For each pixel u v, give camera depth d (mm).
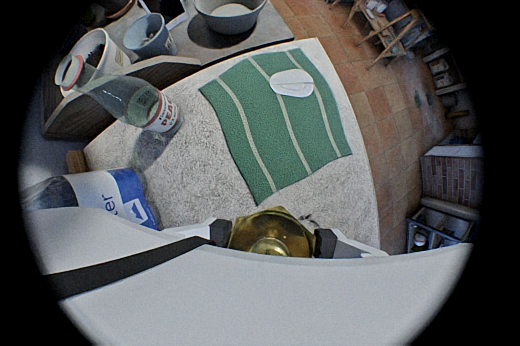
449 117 1130
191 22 242
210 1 212
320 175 250
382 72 1091
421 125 1171
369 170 255
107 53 164
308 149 242
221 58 261
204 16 190
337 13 1004
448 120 1184
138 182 209
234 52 257
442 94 1137
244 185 246
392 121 1151
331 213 259
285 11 996
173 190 243
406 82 1108
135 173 211
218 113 229
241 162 238
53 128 147
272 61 222
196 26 245
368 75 1093
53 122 138
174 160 237
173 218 248
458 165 736
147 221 201
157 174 239
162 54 216
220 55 257
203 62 257
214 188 245
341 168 250
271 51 223
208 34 249
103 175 147
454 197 823
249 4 231
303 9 995
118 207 156
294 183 249
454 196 824
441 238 897
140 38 196
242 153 237
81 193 105
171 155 236
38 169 131
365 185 256
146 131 229
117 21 223
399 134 1169
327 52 1060
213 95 225
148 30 194
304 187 251
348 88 1104
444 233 748
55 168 170
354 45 1041
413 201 1268
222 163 241
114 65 193
